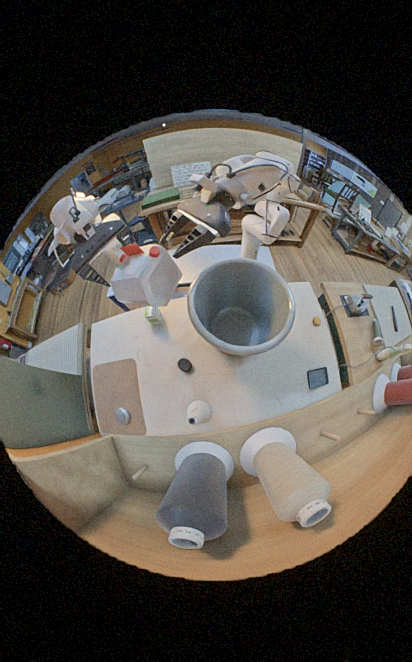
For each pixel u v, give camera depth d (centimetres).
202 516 7.2
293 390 59.2
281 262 174.1
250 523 10.0
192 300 39.8
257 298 55.8
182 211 24.5
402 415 13.0
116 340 66.8
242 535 7.9
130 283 23.6
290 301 39.0
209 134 45.1
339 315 66.2
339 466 14.6
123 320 69.1
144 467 19.5
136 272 22.1
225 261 42.5
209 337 37.2
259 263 42.0
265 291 49.6
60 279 171.1
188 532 5.5
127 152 184.8
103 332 68.2
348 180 203.1
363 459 12.2
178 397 60.4
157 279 25.4
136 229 205.1
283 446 17.2
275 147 57.6
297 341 63.9
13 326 94.8
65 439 38.5
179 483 11.7
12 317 90.2
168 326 67.3
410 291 69.2
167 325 67.4
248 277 48.6
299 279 167.7
